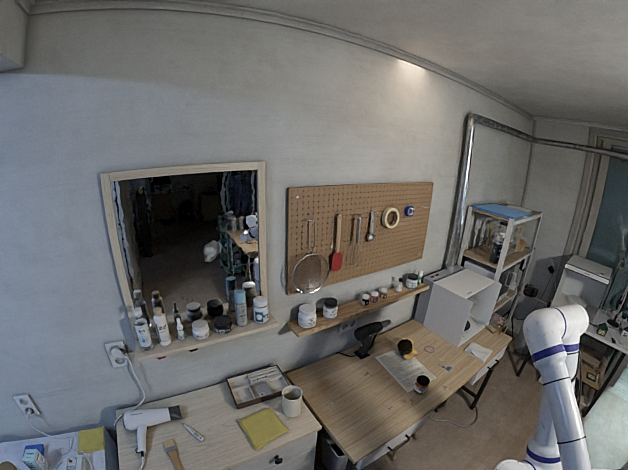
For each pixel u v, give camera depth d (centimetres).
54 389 81.1
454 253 179.6
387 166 134.7
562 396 58.5
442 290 163.5
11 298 66.5
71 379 84.5
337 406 119.4
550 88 119.9
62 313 78.1
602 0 35.8
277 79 94.4
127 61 67.7
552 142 202.4
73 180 70.4
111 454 86.7
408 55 118.1
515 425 165.7
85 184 72.8
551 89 121.0
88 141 69.5
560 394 59.2
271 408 110.6
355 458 93.9
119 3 58.7
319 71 101.3
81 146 68.8
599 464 113.1
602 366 170.7
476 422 174.9
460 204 169.9
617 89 84.0
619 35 45.6
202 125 86.9
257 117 95.6
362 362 147.9
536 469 66.4
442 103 142.6
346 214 128.2
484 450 151.1
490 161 188.8
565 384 59.8
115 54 65.0
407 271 170.0
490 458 144.2
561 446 52.8
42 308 73.6
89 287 81.7
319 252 126.9
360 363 147.1
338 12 81.4
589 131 176.7
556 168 211.2
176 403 107.0
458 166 167.1
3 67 45.3
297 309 133.1
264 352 131.0
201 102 84.1
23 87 53.1
